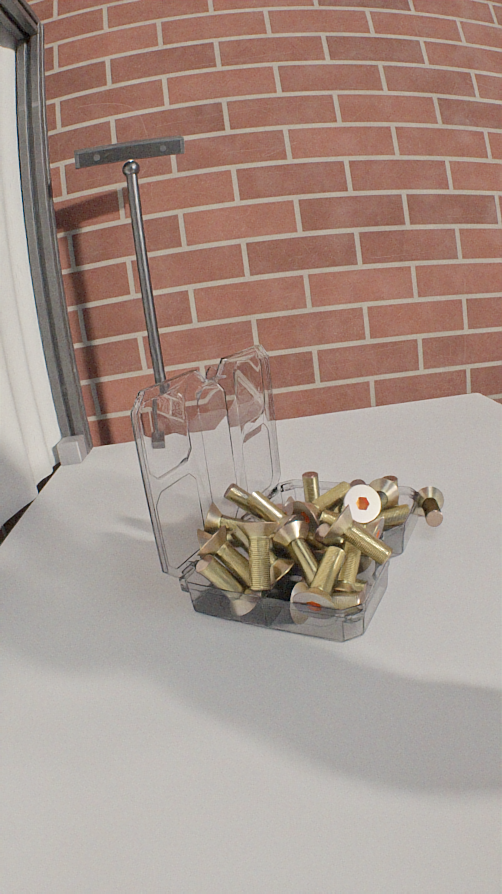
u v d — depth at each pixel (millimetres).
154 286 870
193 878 170
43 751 253
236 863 178
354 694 286
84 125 771
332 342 922
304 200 845
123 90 758
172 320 890
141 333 892
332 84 781
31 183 701
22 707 291
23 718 281
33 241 725
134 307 878
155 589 431
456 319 925
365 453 680
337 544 395
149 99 768
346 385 946
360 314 911
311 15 732
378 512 405
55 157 784
